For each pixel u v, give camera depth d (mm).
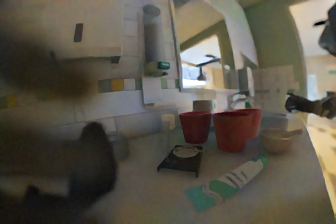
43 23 150
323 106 168
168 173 206
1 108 158
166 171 213
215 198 124
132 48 418
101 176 131
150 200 138
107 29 264
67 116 318
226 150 252
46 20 153
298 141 201
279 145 176
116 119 415
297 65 832
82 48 241
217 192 134
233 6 979
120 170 222
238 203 107
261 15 999
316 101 190
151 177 196
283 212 63
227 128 236
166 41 497
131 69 428
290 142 162
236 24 945
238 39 940
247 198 109
